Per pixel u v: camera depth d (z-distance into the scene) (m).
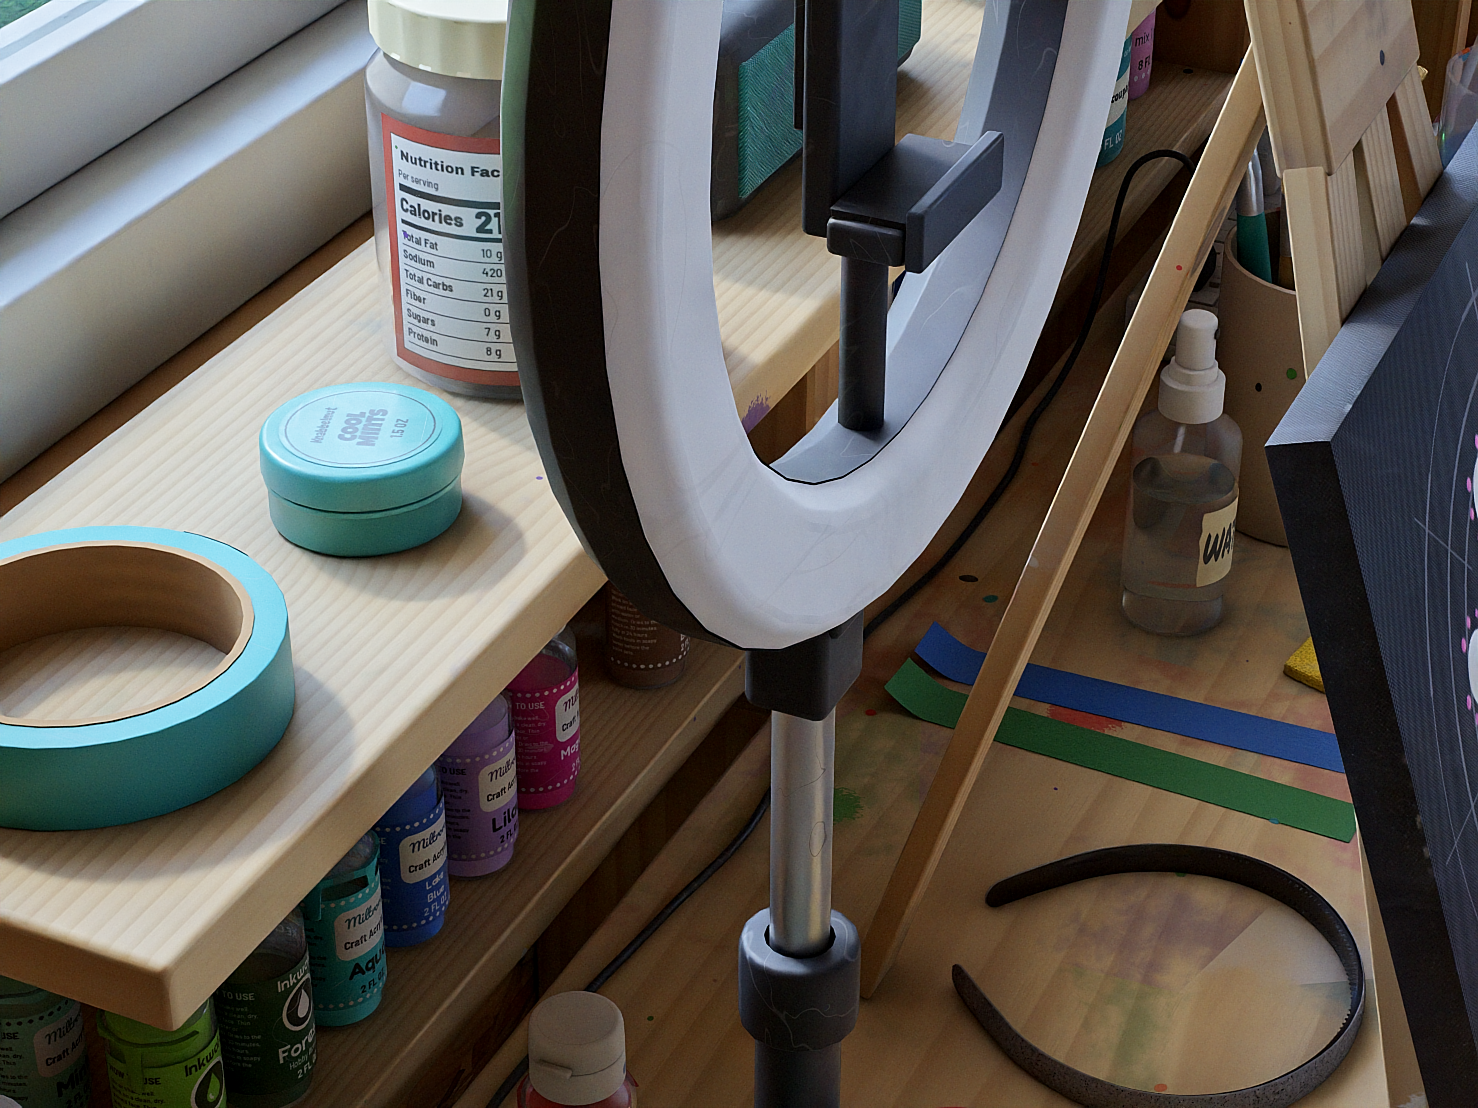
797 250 0.944
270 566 0.784
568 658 1.114
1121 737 1.170
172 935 0.654
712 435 0.517
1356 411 0.738
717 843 1.112
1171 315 0.857
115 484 0.819
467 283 0.838
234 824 0.689
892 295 1.318
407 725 0.724
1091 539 1.296
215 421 0.849
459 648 0.751
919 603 1.252
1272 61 0.770
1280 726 1.177
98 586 0.752
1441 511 0.791
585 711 1.175
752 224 0.960
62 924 0.658
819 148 0.585
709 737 1.317
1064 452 1.360
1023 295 0.663
